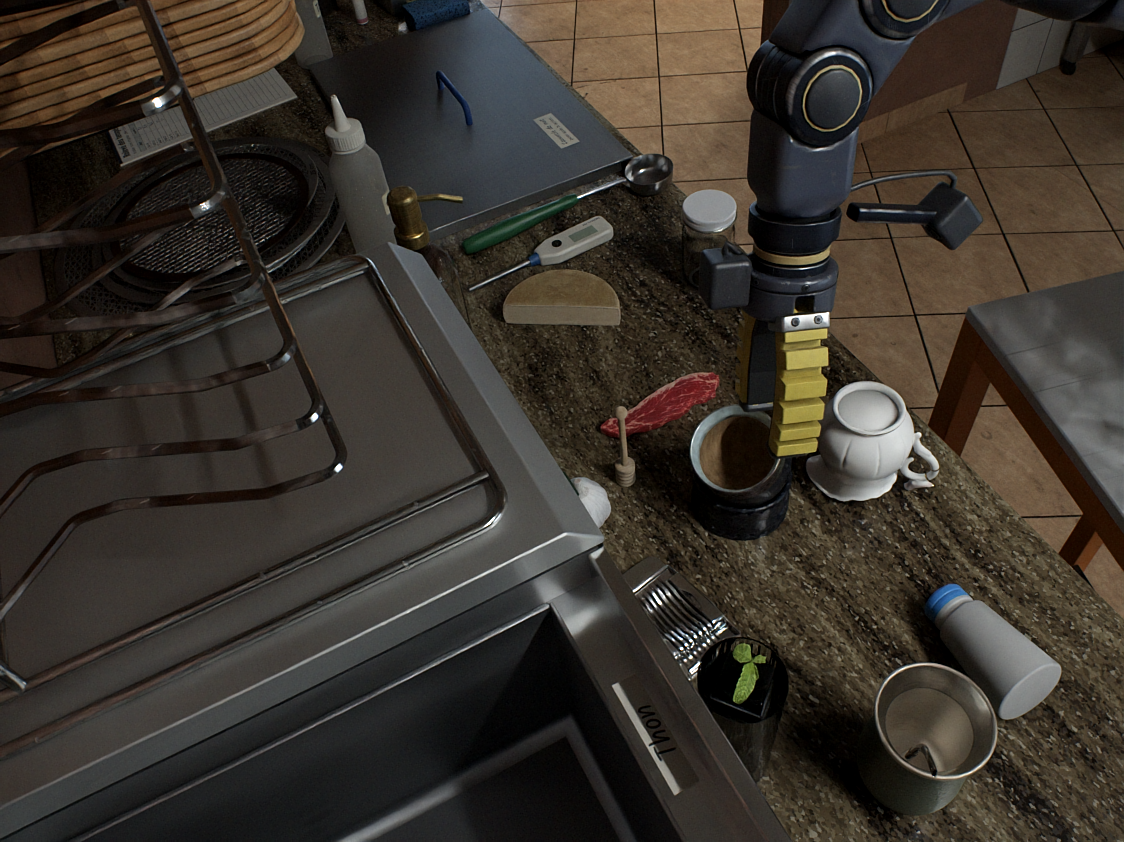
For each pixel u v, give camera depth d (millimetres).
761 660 620
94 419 608
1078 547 1451
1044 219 2417
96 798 473
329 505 543
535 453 569
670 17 3324
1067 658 739
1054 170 2551
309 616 493
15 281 1068
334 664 492
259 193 1247
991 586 789
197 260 1157
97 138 1430
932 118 2765
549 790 631
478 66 1419
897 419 786
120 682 479
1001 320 952
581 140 1260
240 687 472
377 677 523
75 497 565
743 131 2805
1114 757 685
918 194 2530
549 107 1323
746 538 837
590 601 554
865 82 394
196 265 1150
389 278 675
